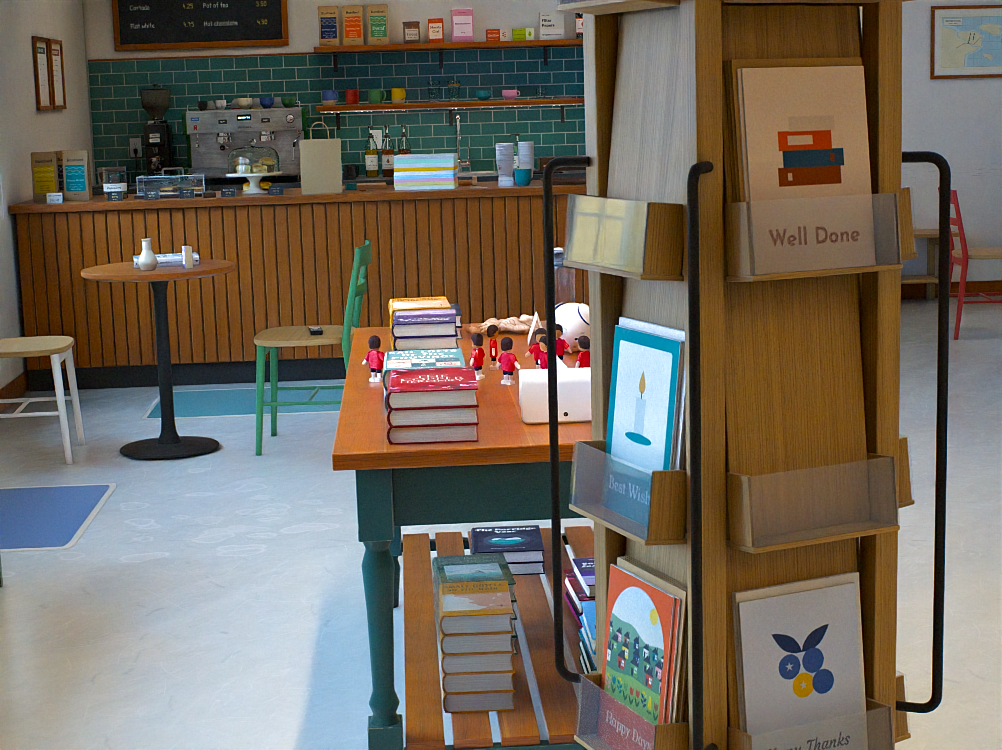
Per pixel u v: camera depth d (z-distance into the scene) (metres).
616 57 1.550
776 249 1.416
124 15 10.014
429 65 10.183
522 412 3.072
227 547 5.156
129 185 9.813
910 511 5.336
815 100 1.427
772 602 1.491
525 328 4.219
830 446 1.492
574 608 3.767
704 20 1.373
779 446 1.471
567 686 3.291
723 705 1.477
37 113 8.635
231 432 6.961
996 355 8.323
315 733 3.614
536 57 10.215
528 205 8.098
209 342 8.111
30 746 3.580
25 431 7.115
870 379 1.504
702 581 1.450
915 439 6.414
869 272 1.490
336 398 7.660
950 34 10.346
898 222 1.480
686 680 1.507
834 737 1.522
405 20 10.138
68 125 9.443
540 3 10.172
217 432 6.970
